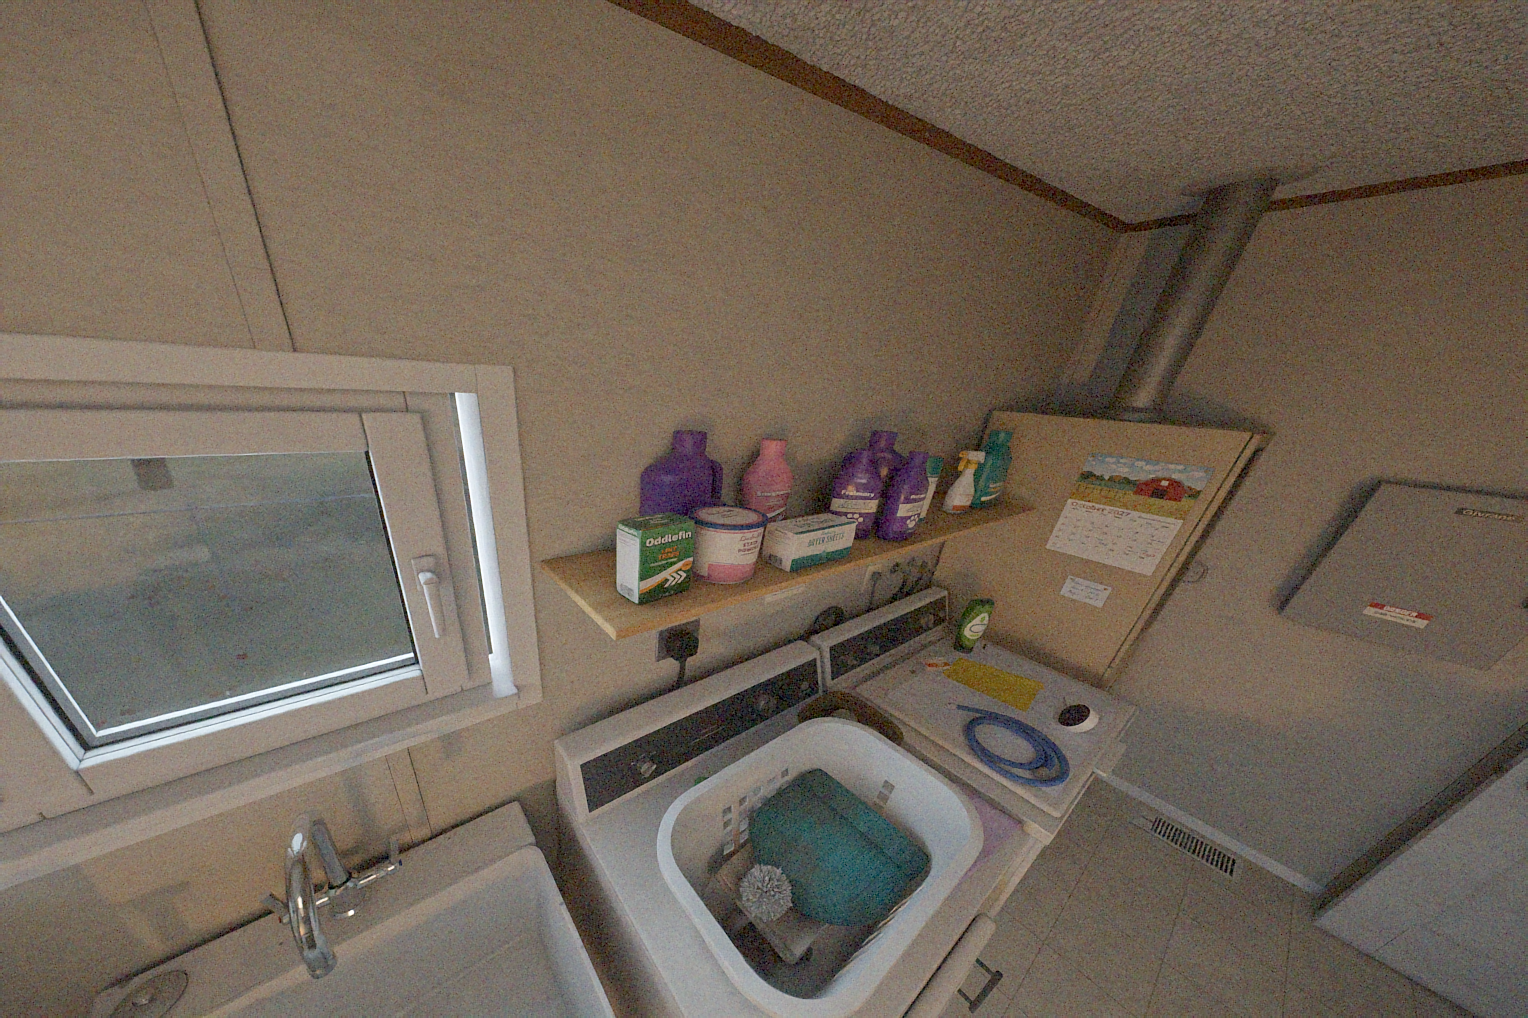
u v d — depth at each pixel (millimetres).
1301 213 1304
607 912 828
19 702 489
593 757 864
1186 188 1222
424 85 476
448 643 747
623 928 764
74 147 375
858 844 740
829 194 821
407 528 641
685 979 648
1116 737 1182
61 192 380
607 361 708
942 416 1375
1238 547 1530
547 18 510
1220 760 1672
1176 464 1202
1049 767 1023
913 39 643
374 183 484
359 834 789
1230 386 1472
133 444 462
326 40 428
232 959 671
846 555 887
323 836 666
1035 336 1520
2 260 377
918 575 1543
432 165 504
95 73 368
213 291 449
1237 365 1452
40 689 518
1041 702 1266
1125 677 1842
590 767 860
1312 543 1408
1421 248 1176
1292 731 1520
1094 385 1733
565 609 851
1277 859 1610
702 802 727
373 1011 775
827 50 667
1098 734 1158
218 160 416
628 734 910
